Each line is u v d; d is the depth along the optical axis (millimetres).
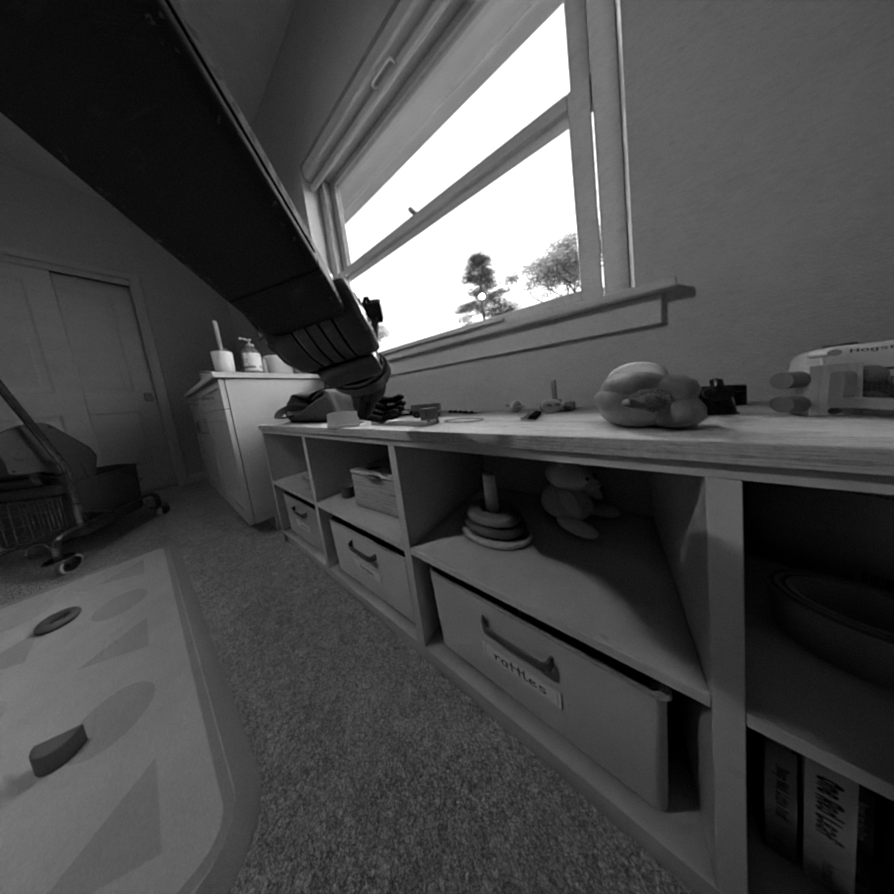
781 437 159
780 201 321
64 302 1480
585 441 212
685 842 230
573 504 404
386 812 290
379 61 703
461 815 283
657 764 239
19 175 1355
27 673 489
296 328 138
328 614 572
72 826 296
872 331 296
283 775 326
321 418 691
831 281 307
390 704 392
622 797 258
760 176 328
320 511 651
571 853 254
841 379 202
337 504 619
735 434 176
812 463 140
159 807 305
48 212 1421
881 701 179
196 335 1907
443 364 704
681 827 238
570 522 406
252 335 1792
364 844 270
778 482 152
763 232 333
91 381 1542
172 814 298
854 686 188
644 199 400
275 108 1082
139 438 1690
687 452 172
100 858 272
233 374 886
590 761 285
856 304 299
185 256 90
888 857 189
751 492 323
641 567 325
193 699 418
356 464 750
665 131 374
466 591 369
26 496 855
